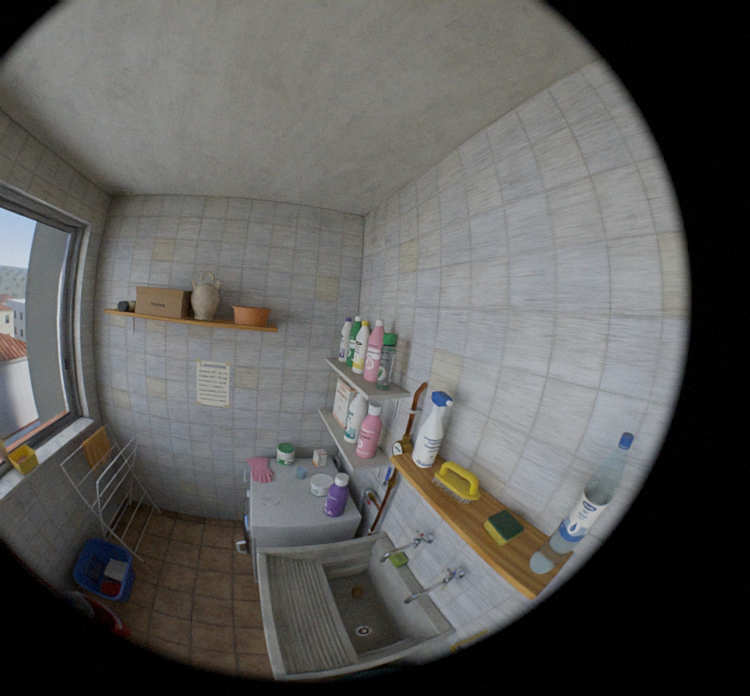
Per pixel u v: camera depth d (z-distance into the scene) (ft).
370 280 4.491
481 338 1.821
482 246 1.868
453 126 1.751
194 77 1.411
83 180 2.845
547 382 1.032
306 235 4.756
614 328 0.521
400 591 1.123
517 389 1.304
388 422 3.183
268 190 4.157
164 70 1.217
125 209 4.074
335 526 2.655
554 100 0.595
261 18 0.823
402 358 3.147
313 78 1.523
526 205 1.292
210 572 2.439
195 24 0.771
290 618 0.810
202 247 4.407
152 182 3.636
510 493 0.950
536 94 0.749
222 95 1.736
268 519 2.626
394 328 3.470
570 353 0.878
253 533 2.432
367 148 2.576
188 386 4.355
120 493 3.744
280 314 4.675
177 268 4.323
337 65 1.329
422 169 2.777
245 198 4.544
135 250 4.148
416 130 2.016
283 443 4.497
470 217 2.016
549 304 1.120
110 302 4.047
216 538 3.624
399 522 2.136
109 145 2.204
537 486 0.740
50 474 1.644
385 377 2.879
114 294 4.065
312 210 4.777
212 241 4.441
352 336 4.086
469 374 1.896
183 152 2.780
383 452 3.058
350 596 1.466
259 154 2.946
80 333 3.484
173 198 4.277
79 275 3.464
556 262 1.054
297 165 3.211
